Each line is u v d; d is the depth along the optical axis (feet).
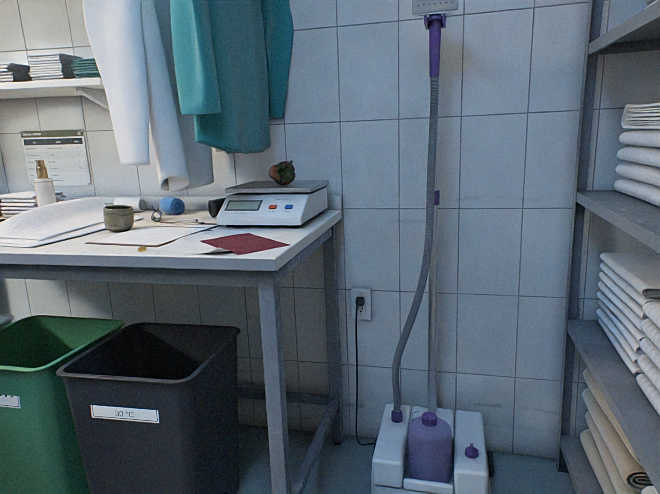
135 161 4.371
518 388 5.924
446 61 5.313
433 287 5.469
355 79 5.564
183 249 4.097
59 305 7.190
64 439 4.989
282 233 4.607
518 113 5.269
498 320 5.799
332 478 5.796
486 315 5.818
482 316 5.831
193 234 4.535
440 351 6.041
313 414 6.639
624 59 4.951
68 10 6.161
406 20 5.318
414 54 5.369
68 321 5.929
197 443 4.578
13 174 6.870
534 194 5.404
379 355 6.236
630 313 4.342
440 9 4.654
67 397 4.982
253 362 6.675
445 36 5.263
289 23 5.588
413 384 6.216
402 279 5.949
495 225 5.569
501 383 5.955
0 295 7.386
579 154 5.023
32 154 6.717
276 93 5.768
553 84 5.133
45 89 5.495
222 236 4.530
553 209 5.397
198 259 3.856
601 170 5.208
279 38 5.637
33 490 5.081
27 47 6.398
